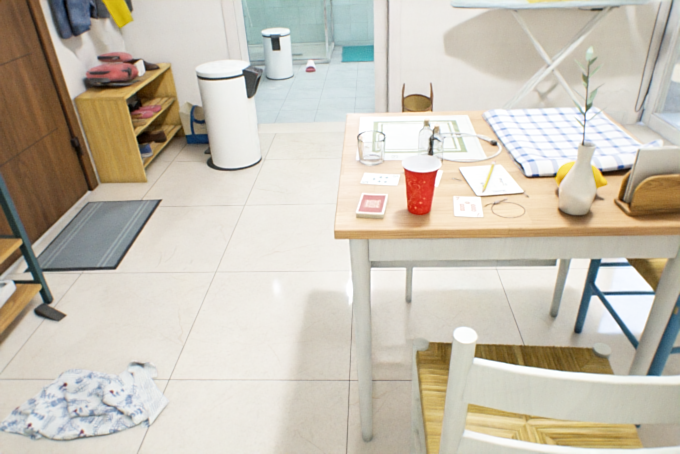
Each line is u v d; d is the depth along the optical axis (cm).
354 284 116.2
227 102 290.1
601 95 341.5
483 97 345.4
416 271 215.1
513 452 68.0
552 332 180.7
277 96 441.3
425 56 333.2
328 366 171.2
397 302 198.3
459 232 102.2
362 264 112.5
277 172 306.5
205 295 207.0
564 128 142.7
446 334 182.0
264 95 445.5
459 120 154.9
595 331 180.3
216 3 321.7
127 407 156.9
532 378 58.4
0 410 161.0
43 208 252.0
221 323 192.0
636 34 321.1
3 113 225.6
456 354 59.1
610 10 290.2
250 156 311.7
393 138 144.5
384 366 170.2
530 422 97.6
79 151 282.1
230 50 335.2
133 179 300.9
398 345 178.3
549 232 101.3
